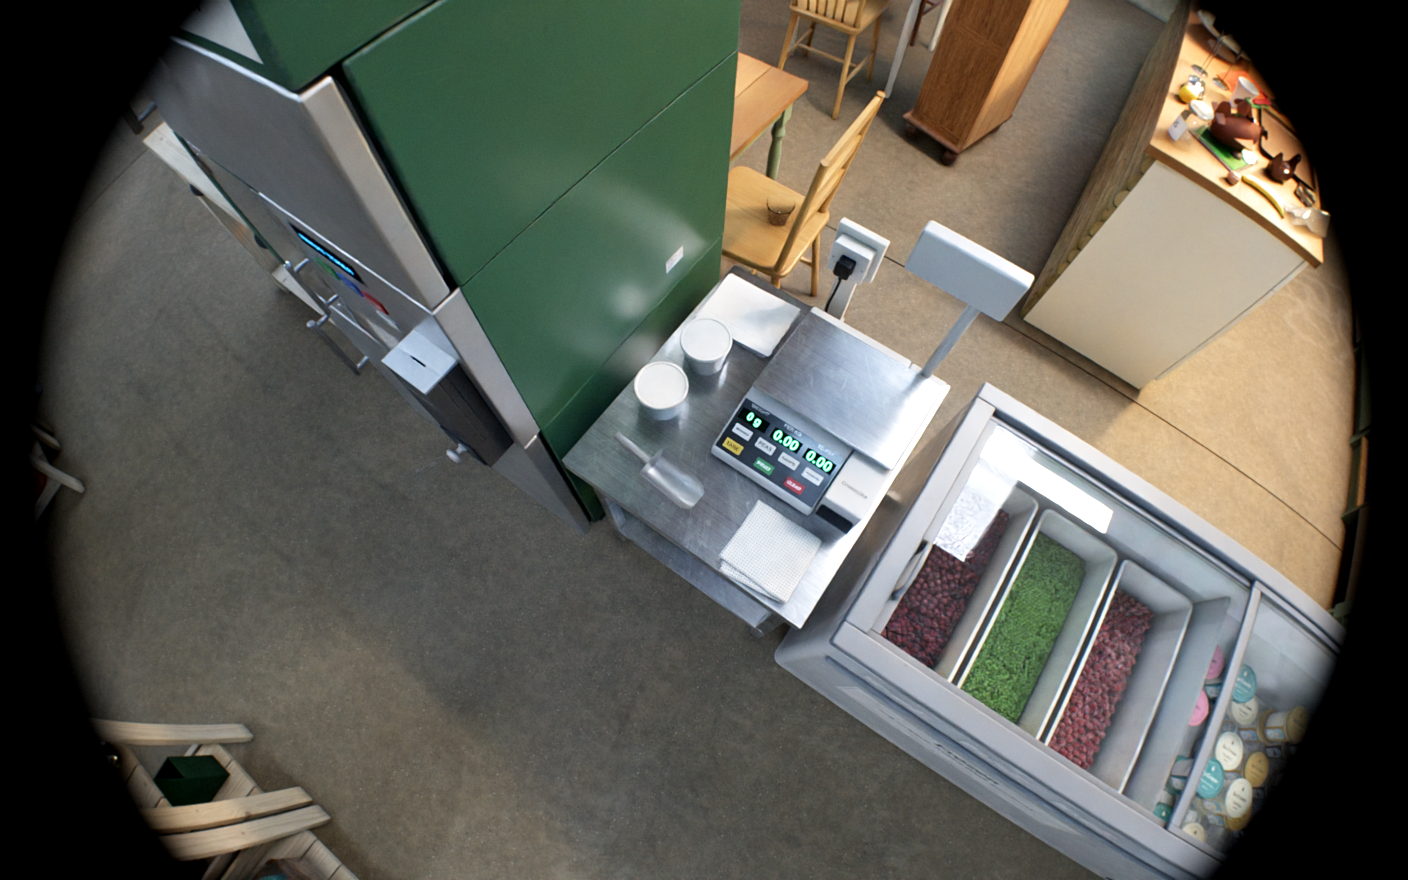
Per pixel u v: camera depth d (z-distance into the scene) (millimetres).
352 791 1646
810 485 1156
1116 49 3248
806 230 1938
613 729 1747
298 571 1905
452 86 564
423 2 480
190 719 1694
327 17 417
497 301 838
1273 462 2141
